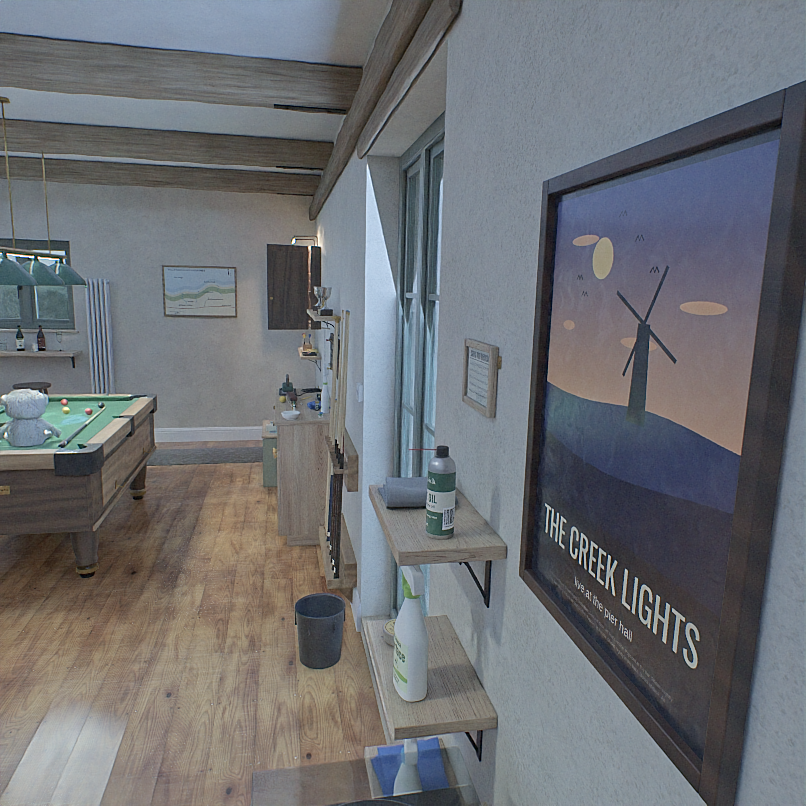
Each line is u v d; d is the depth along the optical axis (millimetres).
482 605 1255
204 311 6752
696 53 598
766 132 495
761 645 525
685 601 601
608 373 737
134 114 3867
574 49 843
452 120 1433
